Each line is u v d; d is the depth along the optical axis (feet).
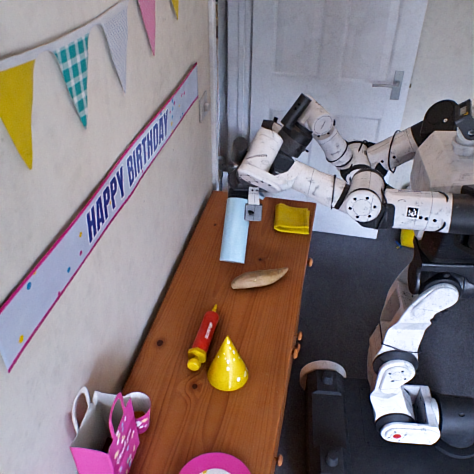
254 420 4.472
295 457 7.128
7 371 2.983
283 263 6.022
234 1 8.618
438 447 6.604
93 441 4.035
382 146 5.235
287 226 6.414
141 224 4.814
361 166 5.226
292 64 8.922
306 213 6.639
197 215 6.842
